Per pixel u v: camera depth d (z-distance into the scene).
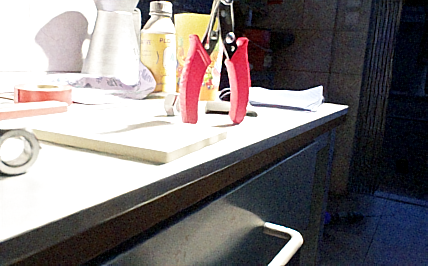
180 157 0.257
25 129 0.202
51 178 0.201
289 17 2.876
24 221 0.150
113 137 0.269
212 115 0.461
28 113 0.360
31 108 0.363
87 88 0.642
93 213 0.174
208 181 0.267
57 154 0.247
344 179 2.872
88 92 0.584
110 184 0.198
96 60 0.746
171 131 0.304
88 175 0.210
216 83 0.616
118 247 0.201
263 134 0.361
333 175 2.907
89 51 0.760
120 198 0.188
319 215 0.678
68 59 0.807
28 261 0.149
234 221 0.314
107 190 0.189
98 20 0.755
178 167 0.236
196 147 0.277
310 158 0.498
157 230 0.223
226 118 0.444
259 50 2.343
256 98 0.610
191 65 0.363
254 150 0.329
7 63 0.693
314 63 2.828
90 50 0.758
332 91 2.839
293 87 2.923
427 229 2.367
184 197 0.242
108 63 0.742
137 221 0.204
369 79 2.841
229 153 0.287
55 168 0.218
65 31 0.790
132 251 0.203
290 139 0.416
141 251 0.209
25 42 0.717
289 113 0.525
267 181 0.369
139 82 0.664
